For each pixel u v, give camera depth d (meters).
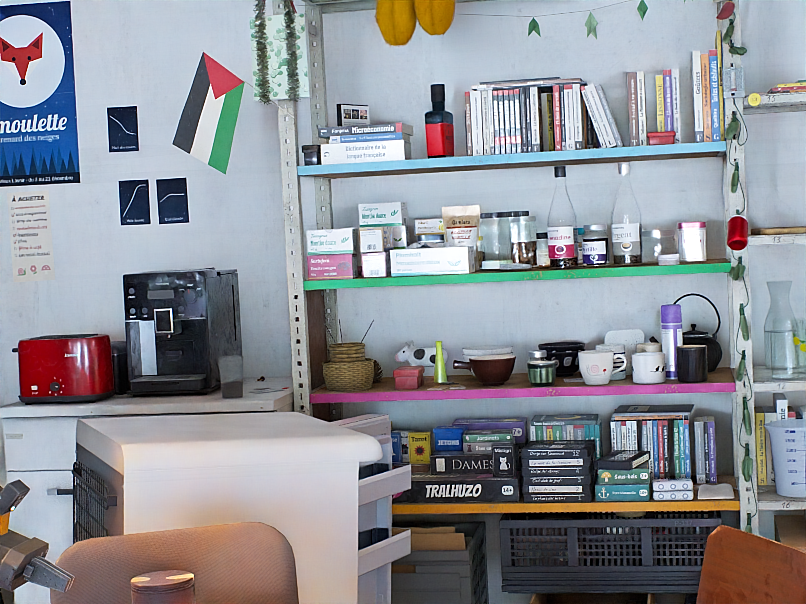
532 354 4.076
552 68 4.454
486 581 4.340
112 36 4.718
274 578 2.405
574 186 4.464
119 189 4.745
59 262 4.802
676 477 4.129
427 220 4.239
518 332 4.525
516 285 4.517
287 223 4.036
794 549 1.972
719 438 4.428
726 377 3.959
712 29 4.356
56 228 4.796
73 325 4.806
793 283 4.358
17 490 1.984
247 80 4.641
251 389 4.184
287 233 4.038
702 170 4.388
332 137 4.018
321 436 2.929
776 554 2.009
